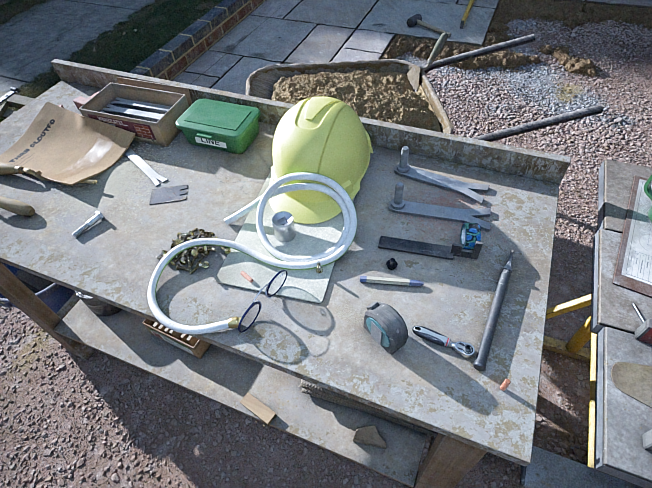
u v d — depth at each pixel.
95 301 1.336
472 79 2.659
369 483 1.268
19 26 3.543
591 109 1.467
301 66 1.835
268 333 0.711
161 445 1.367
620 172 0.929
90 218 0.908
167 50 2.691
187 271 0.803
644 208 0.854
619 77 2.587
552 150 2.185
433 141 0.940
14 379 1.540
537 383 0.634
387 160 0.978
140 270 0.811
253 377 1.246
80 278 0.806
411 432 1.126
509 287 0.743
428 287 0.752
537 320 0.700
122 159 1.032
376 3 3.389
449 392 0.633
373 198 0.901
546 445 1.311
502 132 1.499
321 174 0.816
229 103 1.049
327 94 1.614
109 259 0.832
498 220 0.844
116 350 1.325
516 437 0.589
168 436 1.386
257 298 0.757
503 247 0.800
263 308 0.743
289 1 3.447
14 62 3.131
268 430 1.381
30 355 1.597
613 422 0.605
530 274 0.758
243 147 1.006
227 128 0.980
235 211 0.898
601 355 0.682
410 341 0.688
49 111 1.109
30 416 1.450
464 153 0.932
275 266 0.785
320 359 0.677
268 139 1.053
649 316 0.707
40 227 0.899
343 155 0.817
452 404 0.621
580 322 1.565
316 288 0.758
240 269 0.794
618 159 2.121
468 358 0.665
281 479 1.288
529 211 0.855
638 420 0.605
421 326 0.687
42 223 0.906
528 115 2.390
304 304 0.743
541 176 0.900
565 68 2.677
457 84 2.627
